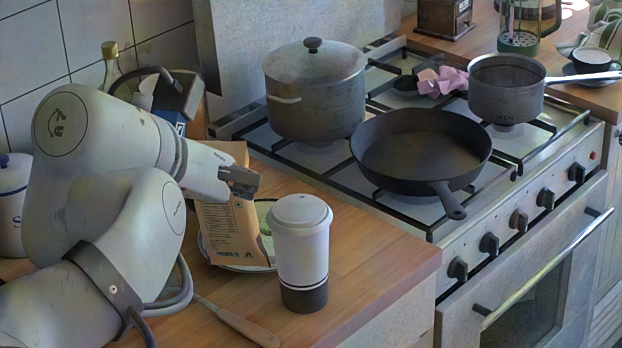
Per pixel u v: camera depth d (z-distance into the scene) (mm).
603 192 1967
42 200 740
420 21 2236
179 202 740
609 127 1919
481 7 2374
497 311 1661
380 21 2155
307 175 1758
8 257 1557
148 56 1787
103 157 756
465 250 1643
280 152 1880
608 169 1975
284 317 1406
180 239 739
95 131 738
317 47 1782
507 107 1806
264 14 1882
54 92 755
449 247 1596
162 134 836
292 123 1789
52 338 624
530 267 1812
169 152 845
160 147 830
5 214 1508
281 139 1824
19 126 1623
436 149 1752
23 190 1503
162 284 706
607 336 2391
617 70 2001
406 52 2205
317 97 1748
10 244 1540
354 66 1772
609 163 1968
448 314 1623
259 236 1061
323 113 1767
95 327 652
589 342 2318
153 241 691
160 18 1775
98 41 1687
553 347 2073
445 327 1632
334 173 1758
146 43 1772
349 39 2096
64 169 747
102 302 650
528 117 1825
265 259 1083
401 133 1808
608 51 1985
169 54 1824
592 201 1936
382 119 1793
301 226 1317
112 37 1707
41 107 756
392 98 2045
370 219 1609
